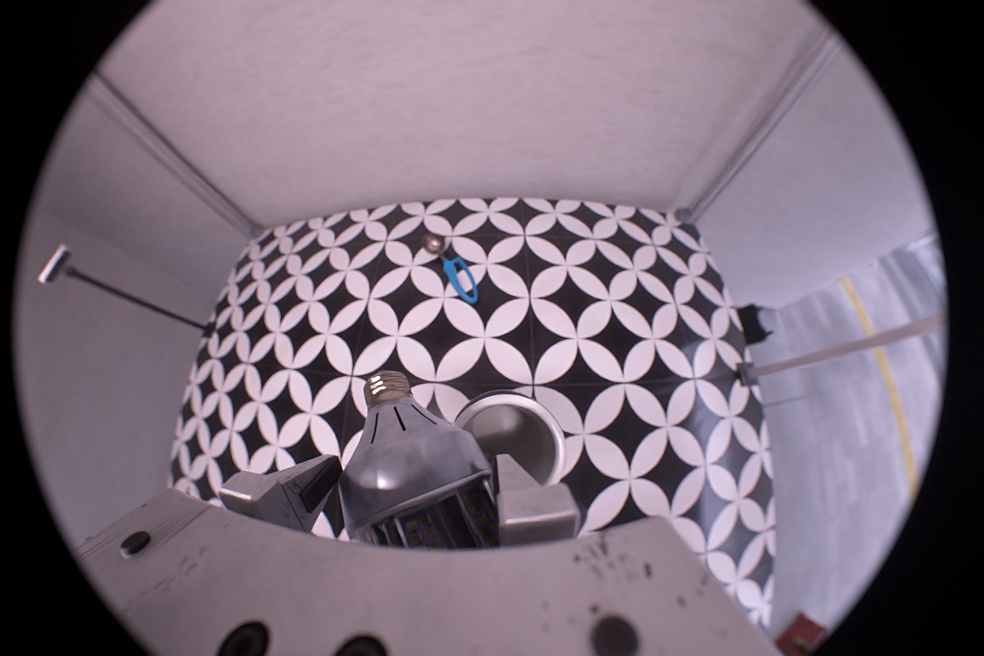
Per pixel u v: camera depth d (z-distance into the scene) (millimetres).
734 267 828
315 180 543
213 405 412
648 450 335
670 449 330
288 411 402
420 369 424
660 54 238
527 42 267
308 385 423
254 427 390
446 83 346
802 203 413
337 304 494
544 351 422
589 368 403
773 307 1172
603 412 371
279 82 279
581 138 449
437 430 80
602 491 319
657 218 544
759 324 898
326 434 383
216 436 380
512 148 495
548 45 268
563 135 448
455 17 229
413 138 465
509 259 506
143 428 679
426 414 96
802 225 489
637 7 177
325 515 322
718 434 325
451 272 468
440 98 376
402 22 230
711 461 308
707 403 352
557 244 516
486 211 573
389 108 387
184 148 326
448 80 340
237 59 208
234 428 389
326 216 634
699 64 228
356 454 72
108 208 360
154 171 340
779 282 868
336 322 476
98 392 470
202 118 282
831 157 248
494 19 233
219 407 410
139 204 412
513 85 348
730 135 335
